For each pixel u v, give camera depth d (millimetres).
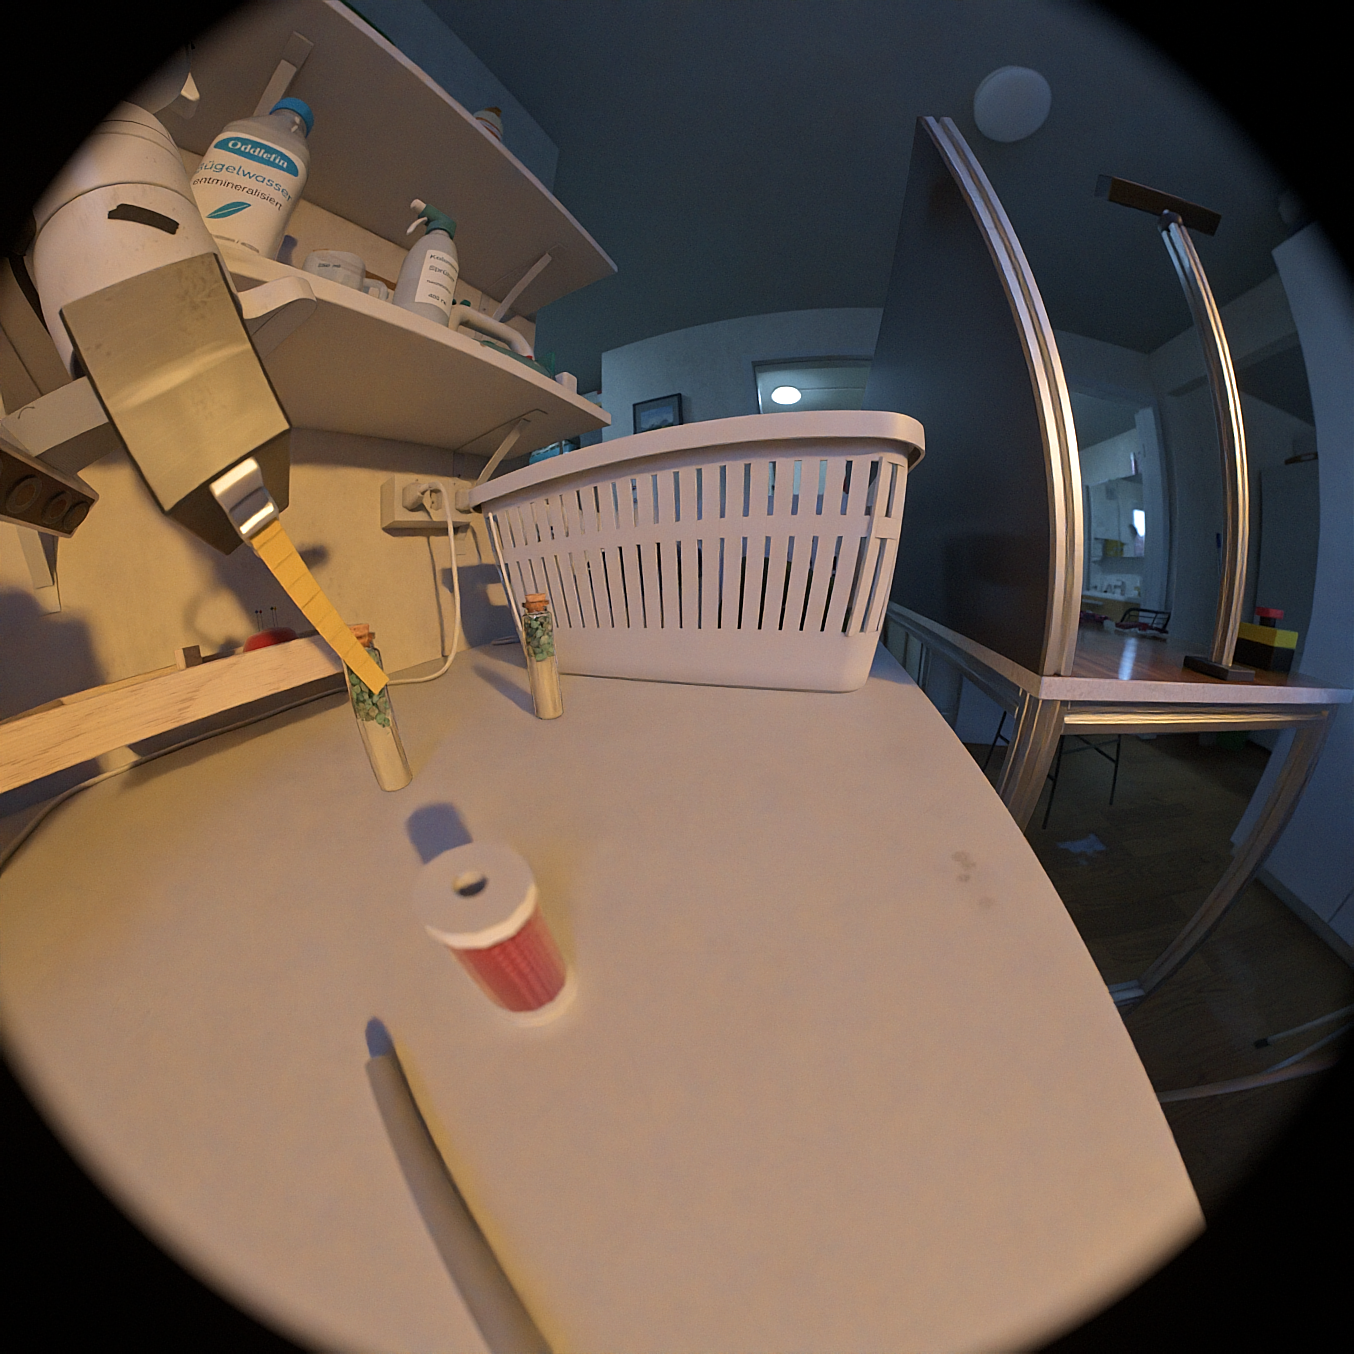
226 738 165
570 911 89
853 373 1880
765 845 116
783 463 212
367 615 381
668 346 1612
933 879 82
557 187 513
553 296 477
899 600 620
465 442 456
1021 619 193
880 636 2585
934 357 255
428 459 434
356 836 105
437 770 169
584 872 107
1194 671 107
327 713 246
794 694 268
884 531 206
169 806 68
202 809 80
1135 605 1271
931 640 478
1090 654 201
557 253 355
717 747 195
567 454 253
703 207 663
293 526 259
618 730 224
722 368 1554
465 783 159
